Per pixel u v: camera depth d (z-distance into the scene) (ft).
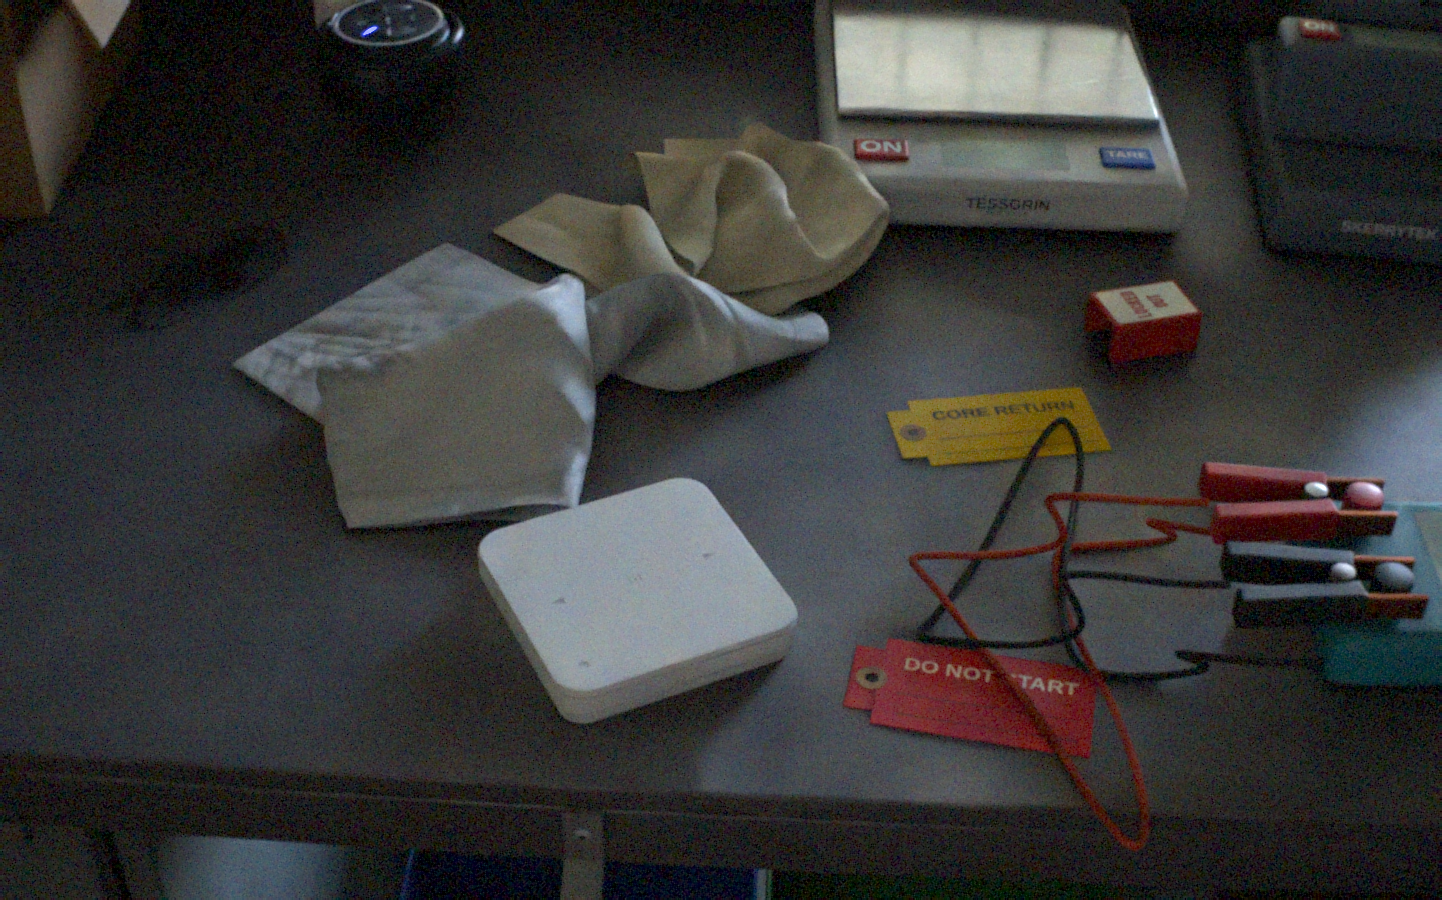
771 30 4.089
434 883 5.203
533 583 2.635
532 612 2.591
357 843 2.535
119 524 2.811
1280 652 2.652
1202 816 2.425
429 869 5.145
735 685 2.586
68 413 3.015
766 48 4.023
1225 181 3.645
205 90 3.846
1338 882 2.495
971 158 3.460
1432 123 3.439
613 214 3.399
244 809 2.504
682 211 3.385
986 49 3.743
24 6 3.305
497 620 2.673
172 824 2.532
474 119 3.764
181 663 2.593
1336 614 2.528
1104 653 2.646
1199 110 3.863
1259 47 3.805
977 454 2.975
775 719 2.539
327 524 2.821
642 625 2.576
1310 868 2.479
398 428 2.936
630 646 2.545
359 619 2.668
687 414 3.042
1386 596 2.521
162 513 2.833
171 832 2.542
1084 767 2.482
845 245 3.252
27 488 2.871
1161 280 3.371
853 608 2.706
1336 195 3.370
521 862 5.126
